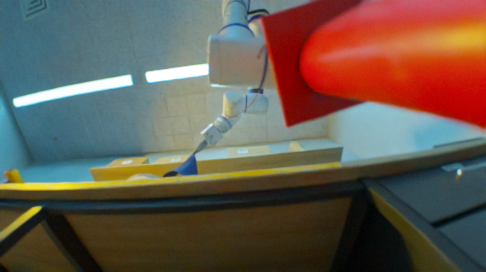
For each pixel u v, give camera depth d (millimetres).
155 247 543
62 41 2012
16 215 522
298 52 305
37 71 2147
